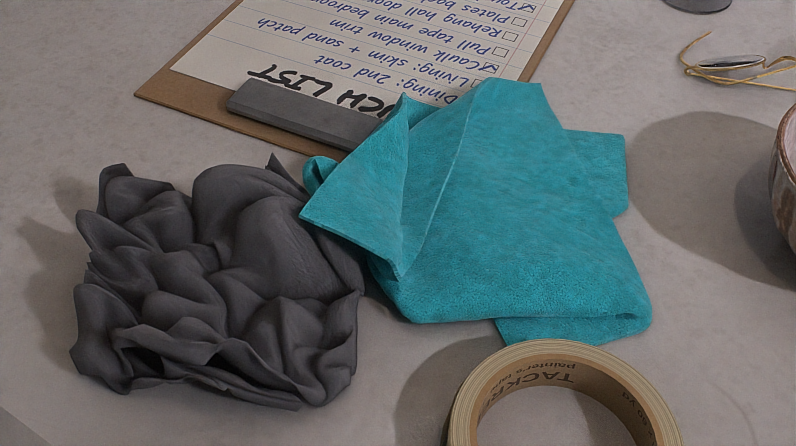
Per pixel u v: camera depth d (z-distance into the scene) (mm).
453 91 512
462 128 455
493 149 470
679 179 465
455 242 404
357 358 379
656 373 376
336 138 469
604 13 582
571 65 538
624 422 357
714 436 355
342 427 355
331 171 407
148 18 568
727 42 559
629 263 413
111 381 355
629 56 546
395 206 414
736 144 487
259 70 523
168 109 501
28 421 354
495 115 490
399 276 368
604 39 559
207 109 497
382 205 401
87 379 369
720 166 473
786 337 391
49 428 352
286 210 371
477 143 471
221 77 518
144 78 522
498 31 558
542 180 453
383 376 373
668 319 397
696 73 535
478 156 461
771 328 395
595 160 471
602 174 463
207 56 533
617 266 405
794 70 539
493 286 384
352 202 383
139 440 349
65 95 508
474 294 382
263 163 469
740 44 558
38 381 368
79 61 533
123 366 351
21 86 514
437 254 402
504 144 474
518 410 362
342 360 363
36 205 443
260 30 554
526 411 362
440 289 385
